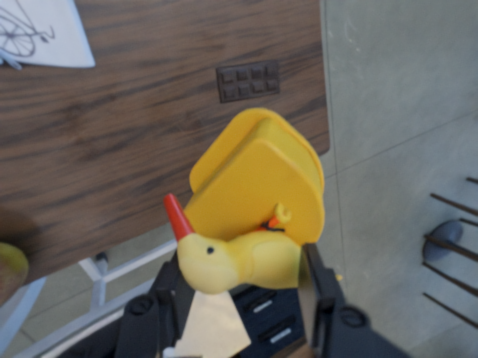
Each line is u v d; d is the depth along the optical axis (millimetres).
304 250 131
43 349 537
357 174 1811
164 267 130
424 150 1992
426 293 2772
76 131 433
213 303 645
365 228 2058
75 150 442
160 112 473
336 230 1935
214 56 475
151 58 438
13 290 421
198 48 460
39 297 1269
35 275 491
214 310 654
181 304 116
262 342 1381
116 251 1331
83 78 413
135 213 521
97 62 413
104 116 441
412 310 2825
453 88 1855
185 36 446
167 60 448
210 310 649
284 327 1413
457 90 1875
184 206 557
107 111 440
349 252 2088
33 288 720
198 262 113
